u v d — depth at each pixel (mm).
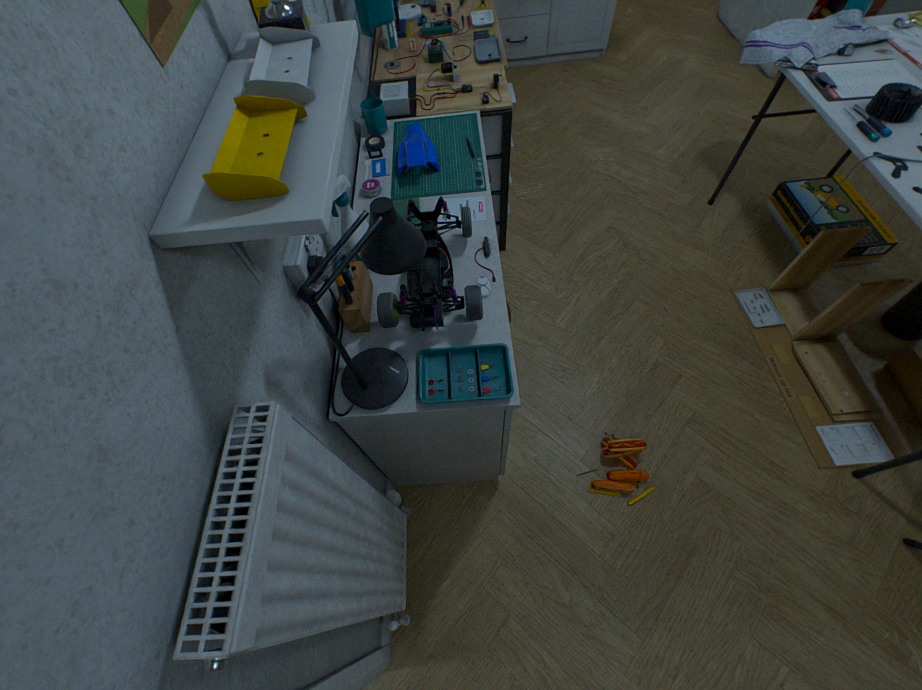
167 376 469
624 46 3099
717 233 2099
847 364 1653
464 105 1549
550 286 2021
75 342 363
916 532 1372
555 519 1489
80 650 346
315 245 876
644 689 1231
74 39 385
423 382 933
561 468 1577
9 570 299
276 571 511
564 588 1379
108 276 401
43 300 338
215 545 454
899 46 1516
